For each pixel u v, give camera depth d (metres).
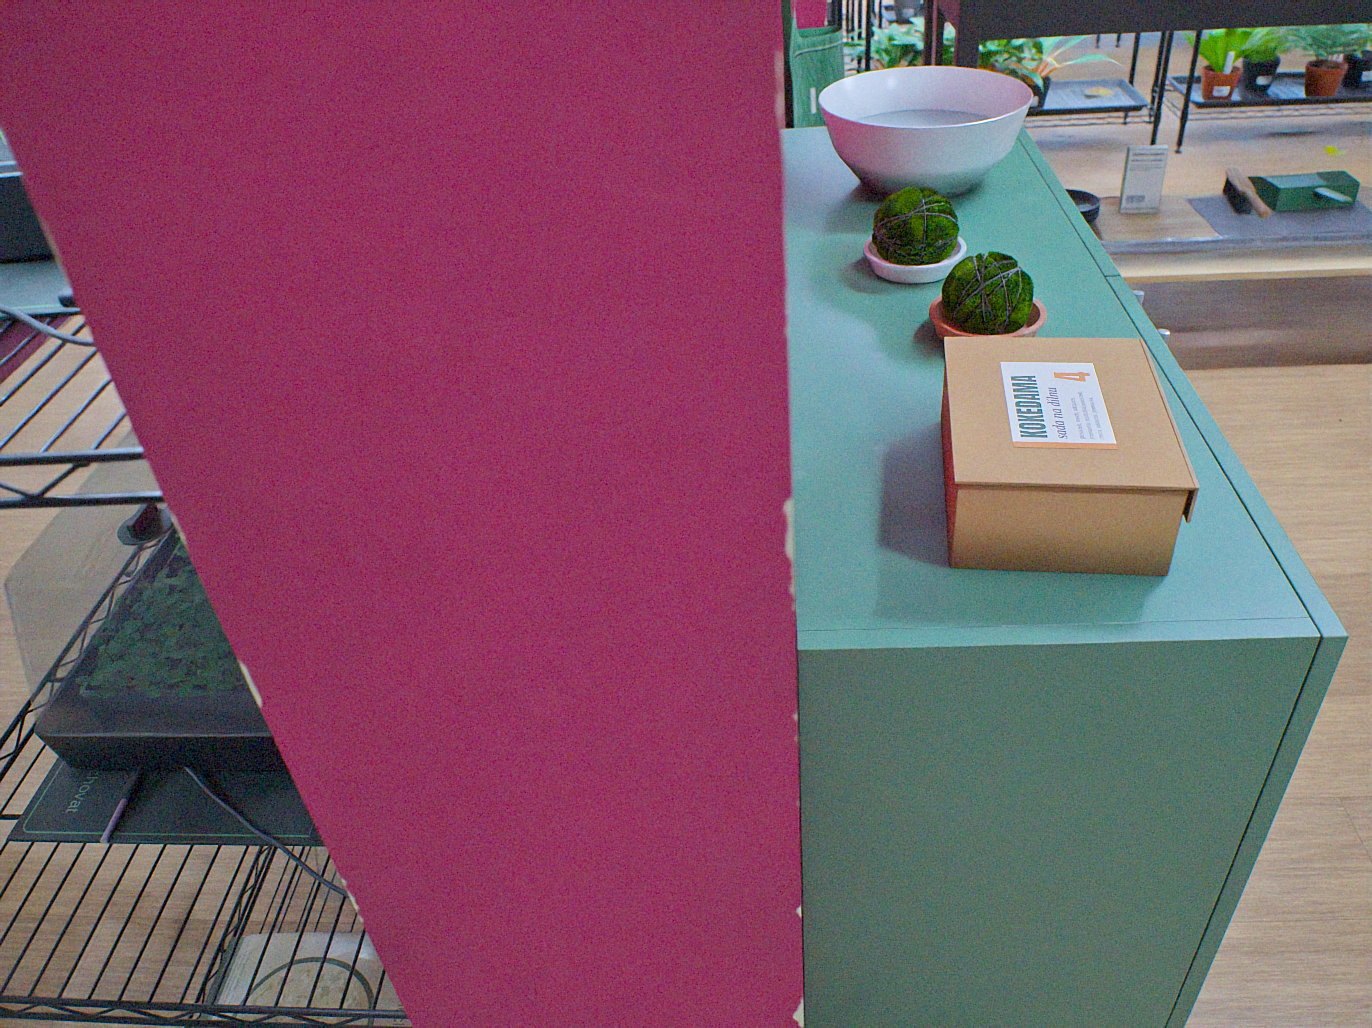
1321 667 0.695
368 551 0.346
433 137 0.263
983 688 0.721
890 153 1.242
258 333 0.299
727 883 0.447
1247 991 1.208
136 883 1.454
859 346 1.030
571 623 0.360
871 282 1.141
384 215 0.276
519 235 0.278
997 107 1.358
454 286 0.287
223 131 0.265
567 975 0.499
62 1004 0.671
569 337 0.295
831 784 0.789
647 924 0.469
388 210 0.275
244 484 0.332
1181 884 0.844
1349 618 1.670
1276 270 2.137
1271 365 2.296
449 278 0.286
